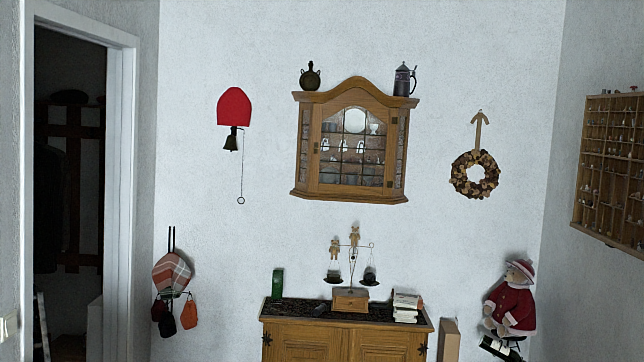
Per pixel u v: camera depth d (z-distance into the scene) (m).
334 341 2.994
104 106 3.373
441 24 3.142
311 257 3.300
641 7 2.342
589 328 2.620
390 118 2.998
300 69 3.179
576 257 2.799
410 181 3.242
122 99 2.800
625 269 2.341
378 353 2.989
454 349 3.074
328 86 3.187
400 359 2.992
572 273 2.833
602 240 2.443
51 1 1.954
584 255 2.715
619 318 2.365
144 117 3.005
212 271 3.317
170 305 3.343
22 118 1.799
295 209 3.269
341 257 3.298
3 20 1.679
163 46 3.174
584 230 2.617
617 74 2.506
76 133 3.652
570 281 2.850
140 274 3.099
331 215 3.270
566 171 2.978
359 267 3.303
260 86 3.192
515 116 3.193
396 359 2.992
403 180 3.160
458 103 3.189
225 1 3.142
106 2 2.419
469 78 3.173
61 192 3.464
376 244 3.286
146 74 2.995
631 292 2.286
